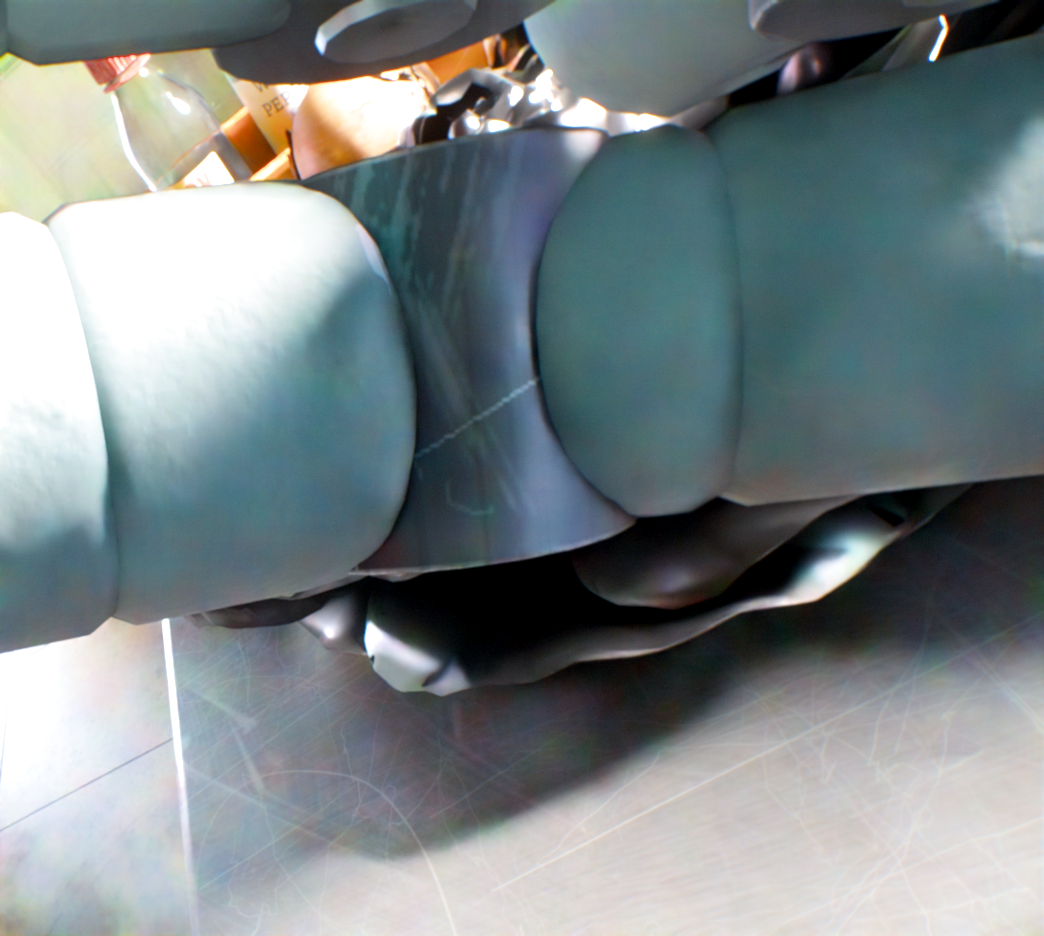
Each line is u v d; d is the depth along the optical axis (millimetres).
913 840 178
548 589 237
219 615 245
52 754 1645
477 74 262
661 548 217
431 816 246
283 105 507
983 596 196
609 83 50
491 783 241
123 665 1674
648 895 202
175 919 1249
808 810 192
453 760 252
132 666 1655
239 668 329
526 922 214
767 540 193
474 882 228
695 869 199
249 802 288
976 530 205
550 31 50
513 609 239
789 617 219
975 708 185
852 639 207
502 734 248
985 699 185
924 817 179
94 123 2386
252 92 508
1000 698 183
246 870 273
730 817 201
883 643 203
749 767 204
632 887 205
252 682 320
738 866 194
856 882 180
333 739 283
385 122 394
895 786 185
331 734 284
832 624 212
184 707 335
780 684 211
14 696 1840
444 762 254
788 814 194
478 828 236
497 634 236
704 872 197
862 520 200
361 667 293
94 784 1524
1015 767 175
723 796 204
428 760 257
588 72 50
